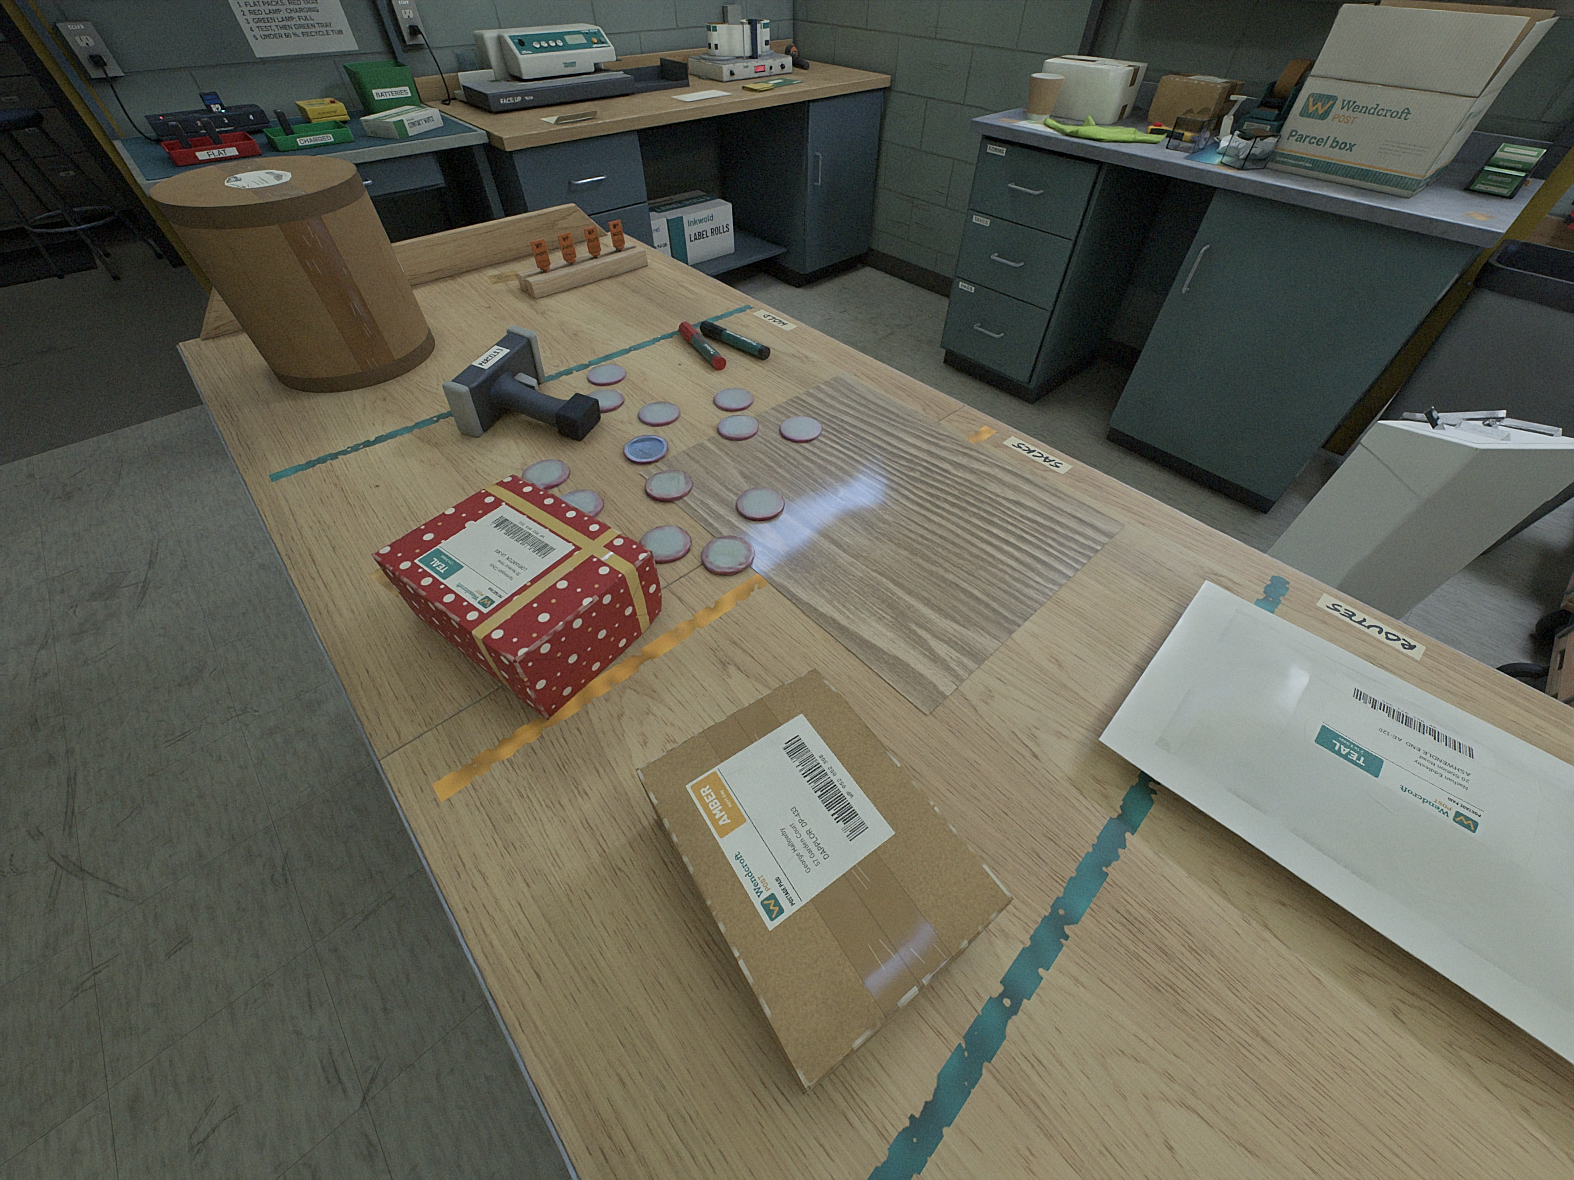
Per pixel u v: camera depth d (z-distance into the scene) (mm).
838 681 544
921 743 504
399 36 2085
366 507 694
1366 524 1472
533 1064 359
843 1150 336
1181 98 1868
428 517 684
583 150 2068
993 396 2483
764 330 1010
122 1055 1015
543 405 774
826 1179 328
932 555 653
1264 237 1601
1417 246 1408
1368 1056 368
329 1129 957
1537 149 1411
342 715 1451
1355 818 415
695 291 1112
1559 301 1480
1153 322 2479
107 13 1671
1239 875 437
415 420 815
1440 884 392
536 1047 365
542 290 1078
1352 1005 385
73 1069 1002
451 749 494
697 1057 363
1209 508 2020
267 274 740
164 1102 976
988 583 627
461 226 2472
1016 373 2347
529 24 2306
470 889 423
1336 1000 387
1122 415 2122
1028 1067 362
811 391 878
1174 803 472
